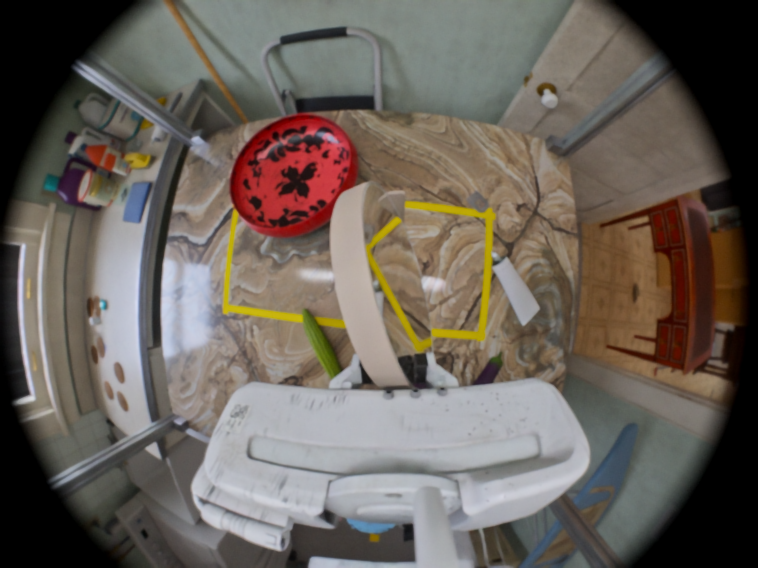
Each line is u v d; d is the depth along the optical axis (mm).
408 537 1328
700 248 494
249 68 525
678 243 581
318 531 1438
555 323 469
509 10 247
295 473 78
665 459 333
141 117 506
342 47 479
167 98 515
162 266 1109
